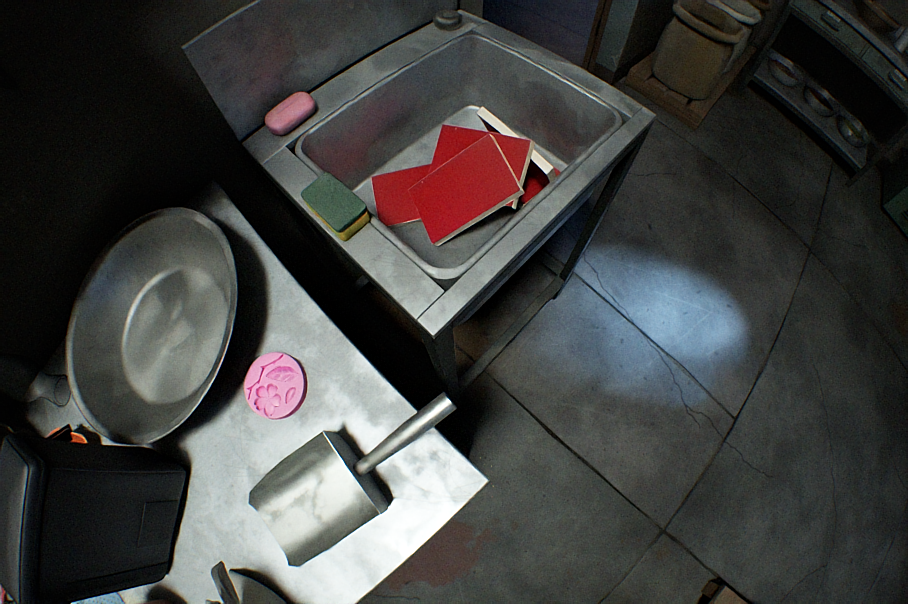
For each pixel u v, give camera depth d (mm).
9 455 170
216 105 480
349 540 373
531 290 1339
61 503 198
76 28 243
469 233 699
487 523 1069
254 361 437
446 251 687
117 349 443
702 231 1424
